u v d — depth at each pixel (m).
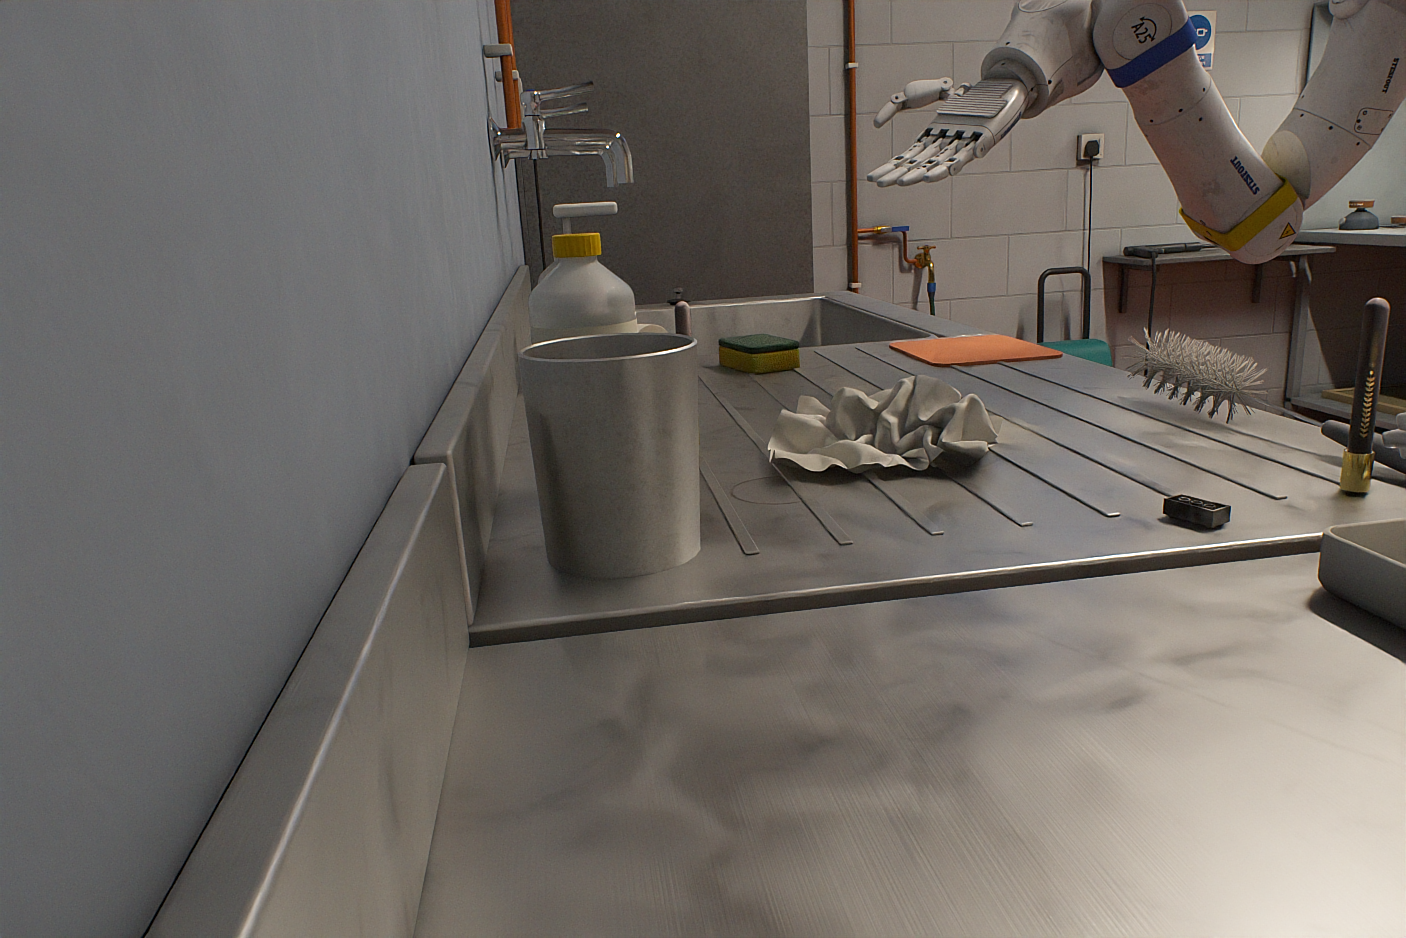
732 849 0.309
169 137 0.205
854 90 3.429
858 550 0.559
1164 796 0.324
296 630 0.261
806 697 0.400
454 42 0.920
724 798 0.336
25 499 0.139
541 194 2.237
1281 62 3.674
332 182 0.353
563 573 0.549
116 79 0.182
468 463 0.527
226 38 0.248
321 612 0.287
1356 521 0.561
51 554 0.145
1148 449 0.730
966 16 3.461
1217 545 0.538
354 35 0.421
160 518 0.183
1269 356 3.973
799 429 0.758
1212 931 0.265
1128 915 0.273
